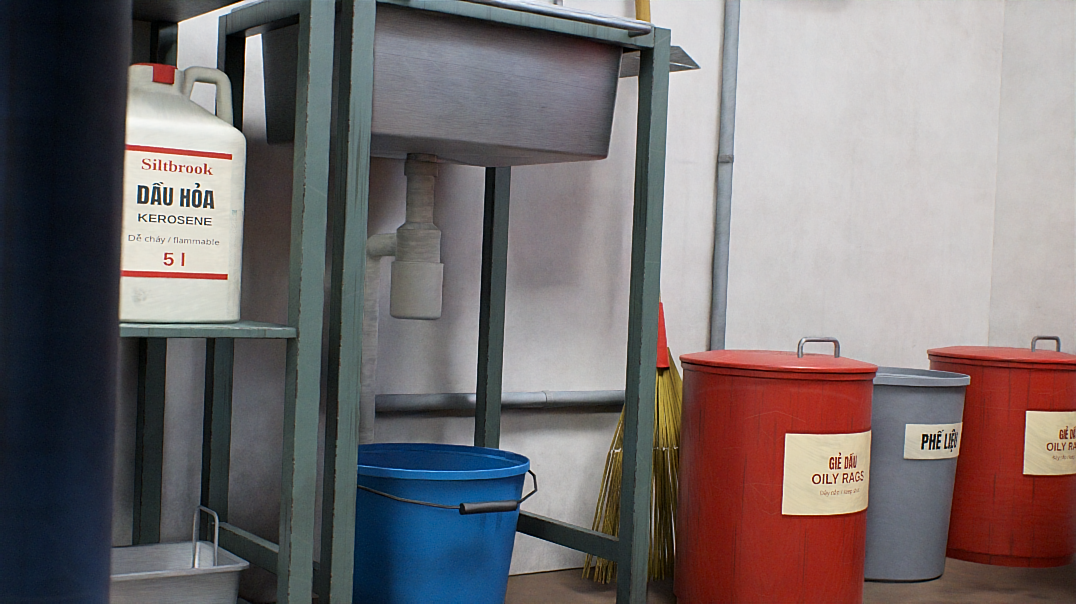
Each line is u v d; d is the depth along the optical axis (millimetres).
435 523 1767
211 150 1523
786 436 2014
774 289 2659
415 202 1907
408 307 1893
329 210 2105
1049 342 2922
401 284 1896
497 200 2155
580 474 2405
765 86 2623
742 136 2594
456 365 2248
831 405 2026
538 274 2335
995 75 3021
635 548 1863
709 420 2070
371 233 2148
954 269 2968
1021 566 2590
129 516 1945
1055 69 2926
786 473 2016
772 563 2020
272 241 2053
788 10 2649
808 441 2017
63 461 361
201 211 1518
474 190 2255
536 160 1943
